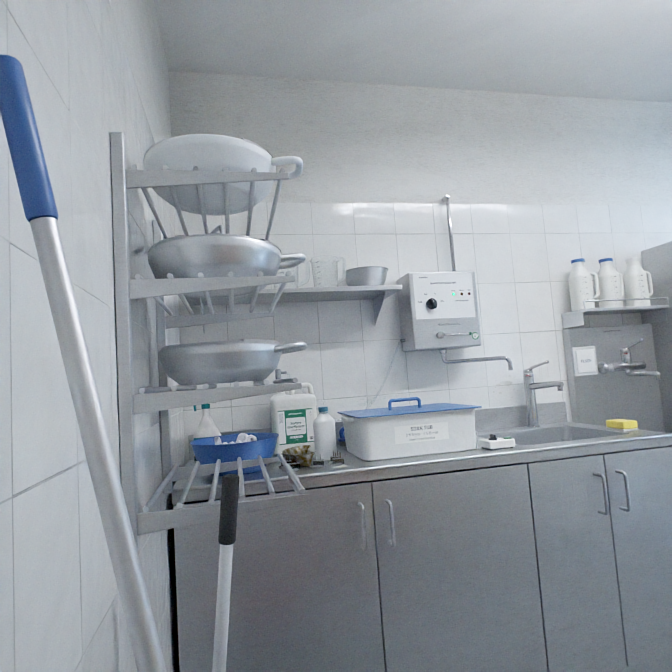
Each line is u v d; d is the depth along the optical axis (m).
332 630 1.479
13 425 0.472
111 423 0.846
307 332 2.160
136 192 1.202
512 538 1.630
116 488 0.439
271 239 2.168
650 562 1.729
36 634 0.499
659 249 2.458
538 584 1.633
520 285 2.407
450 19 1.955
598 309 2.286
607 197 2.569
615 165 2.600
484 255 2.381
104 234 0.864
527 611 1.615
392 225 2.296
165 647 1.286
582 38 2.126
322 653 1.466
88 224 0.766
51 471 0.562
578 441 1.768
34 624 0.496
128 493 0.884
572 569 1.664
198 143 1.029
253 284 0.977
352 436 1.794
